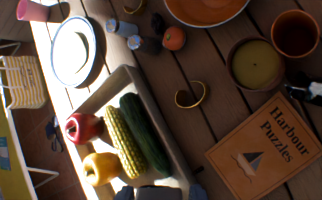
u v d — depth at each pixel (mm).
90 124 606
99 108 669
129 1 619
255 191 449
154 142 541
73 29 723
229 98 489
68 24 728
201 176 523
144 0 578
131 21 616
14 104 1768
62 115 769
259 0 450
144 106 590
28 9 731
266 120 439
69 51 708
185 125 542
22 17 773
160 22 542
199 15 495
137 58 608
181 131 547
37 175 2200
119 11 637
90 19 696
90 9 697
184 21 469
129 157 561
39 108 2132
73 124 611
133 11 610
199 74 523
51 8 805
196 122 528
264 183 440
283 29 394
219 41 497
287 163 418
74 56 699
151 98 575
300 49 410
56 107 786
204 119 519
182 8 504
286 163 419
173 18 553
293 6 415
